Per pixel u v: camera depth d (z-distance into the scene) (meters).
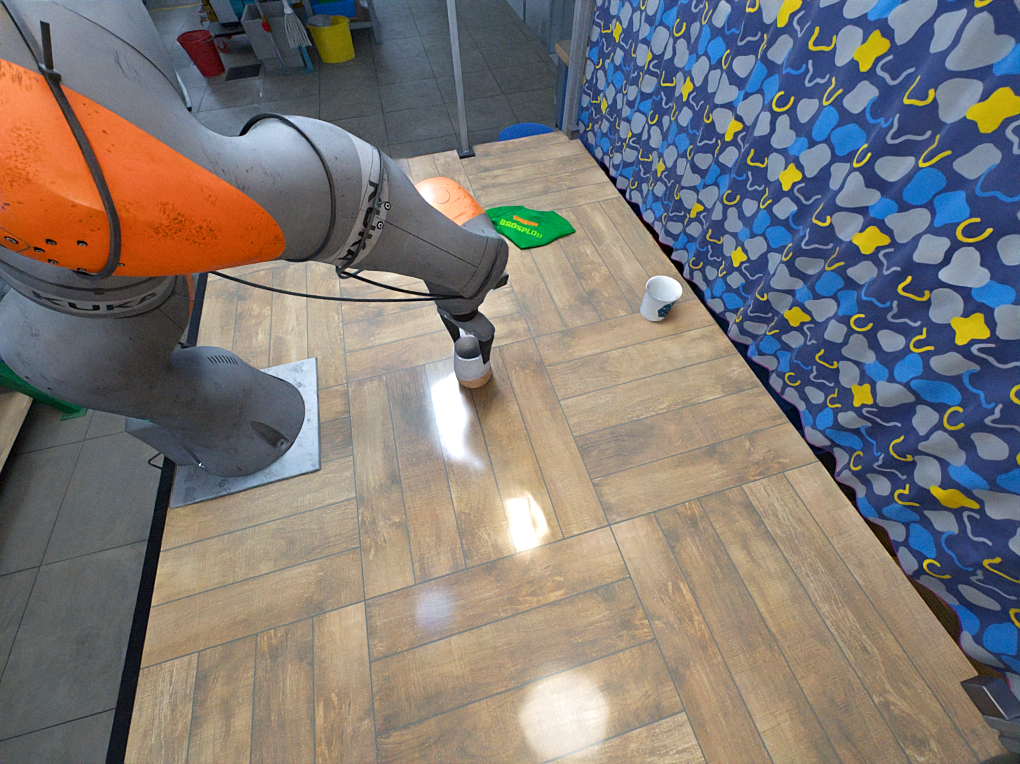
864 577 0.672
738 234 0.868
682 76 0.914
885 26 0.529
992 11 0.435
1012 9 0.425
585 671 0.617
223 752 0.580
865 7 0.551
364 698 0.608
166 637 0.660
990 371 0.524
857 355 0.688
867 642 0.624
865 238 0.620
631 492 0.761
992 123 0.464
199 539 0.742
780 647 0.625
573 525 0.733
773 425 0.825
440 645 0.641
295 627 0.661
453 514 0.750
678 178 1.013
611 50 1.140
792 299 0.786
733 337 0.939
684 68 0.903
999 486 0.529
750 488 0.758
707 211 0.945
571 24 2.239
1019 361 0.496
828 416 0.753
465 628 0.652
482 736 0.580
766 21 0.697
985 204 0.481
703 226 0.967
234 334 1.006
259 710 0.605
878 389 0.649
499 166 1.371
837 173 0.645
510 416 0.856
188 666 0.637
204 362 0.669
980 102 0.464
